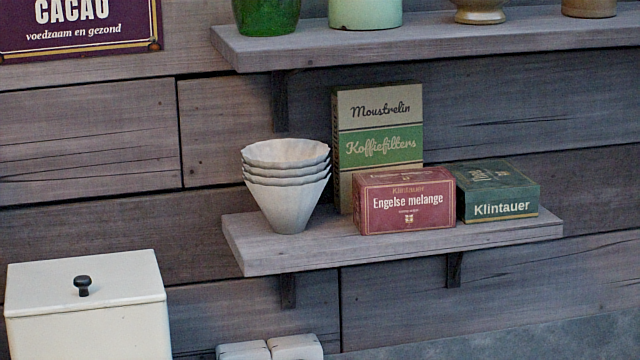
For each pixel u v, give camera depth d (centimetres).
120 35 154.2
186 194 164.1
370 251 151.1
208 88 160.2
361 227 154.2
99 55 154.3
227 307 170.7
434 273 177.6
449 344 181.2
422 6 164.5
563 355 187.6
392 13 147.6
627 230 185.5
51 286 138.8
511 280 181.6
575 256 183.4
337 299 174.9
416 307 178.5
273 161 148.8
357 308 175.9
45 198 158.8
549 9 163.9
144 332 136.4
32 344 133.2
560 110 175.1
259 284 170.9
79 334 134.4
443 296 179.2
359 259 151.1
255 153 157.8
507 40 143.1
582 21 151.9
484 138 173.2
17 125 154.8
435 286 178.3
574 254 183.2
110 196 168.9
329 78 164.2
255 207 167.2
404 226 154.9
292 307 172.2
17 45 150.9
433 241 153.1
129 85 157.3
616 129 178.7
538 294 183.7
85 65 154.7
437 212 155.1
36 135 155.9
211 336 171.4
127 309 135.0
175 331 169.7
